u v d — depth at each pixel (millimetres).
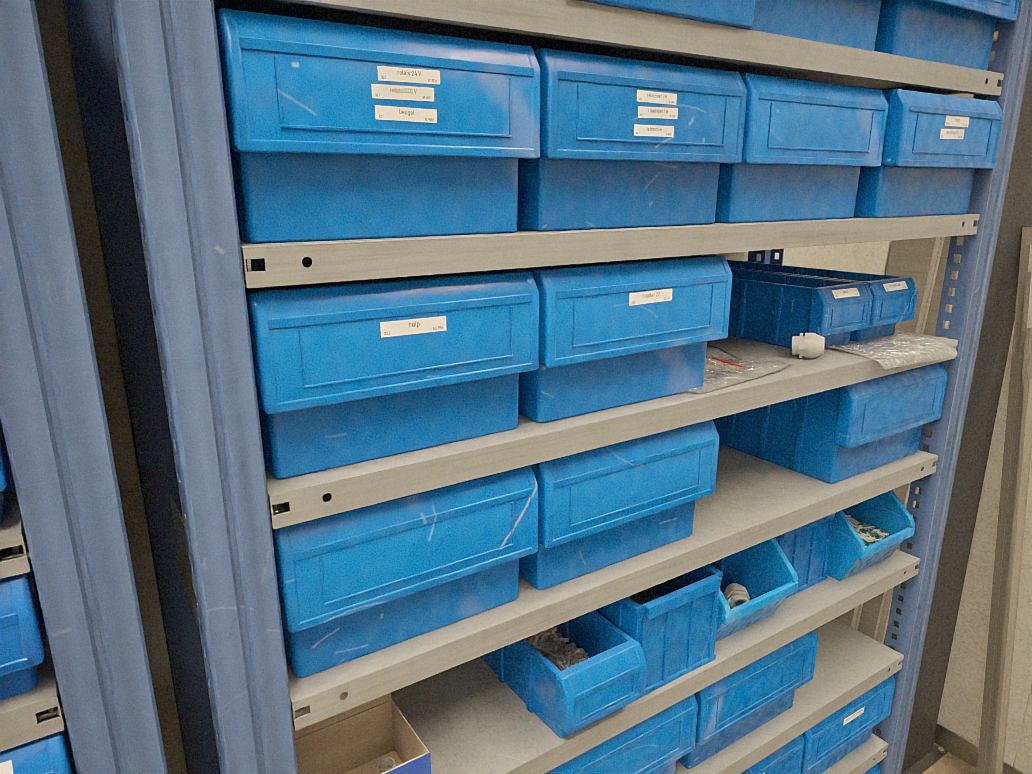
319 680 619
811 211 854
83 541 473
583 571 782
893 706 1269
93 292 834
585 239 648
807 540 1070
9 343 425
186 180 458
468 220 605
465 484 654
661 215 724
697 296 751
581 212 668
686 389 805
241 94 468
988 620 1991
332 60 496
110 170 766
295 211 525
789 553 1050
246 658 558
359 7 494
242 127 473
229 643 544
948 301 1085
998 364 1787
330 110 503
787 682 1042
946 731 2142
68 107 780
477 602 708
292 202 522
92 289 832
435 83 540
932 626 1937
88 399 455
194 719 963
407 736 737
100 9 729
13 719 478
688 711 917
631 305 702
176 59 440
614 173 678
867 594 1109
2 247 411
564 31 587
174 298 469
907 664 1242
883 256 1715
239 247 484
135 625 503
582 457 725
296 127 491
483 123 570
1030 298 1691
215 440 503
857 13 817
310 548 572
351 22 657
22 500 447
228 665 549
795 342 958
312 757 725
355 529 594
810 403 1027
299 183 522
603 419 715
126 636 502
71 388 447
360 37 508
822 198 860
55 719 492
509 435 670
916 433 1124
